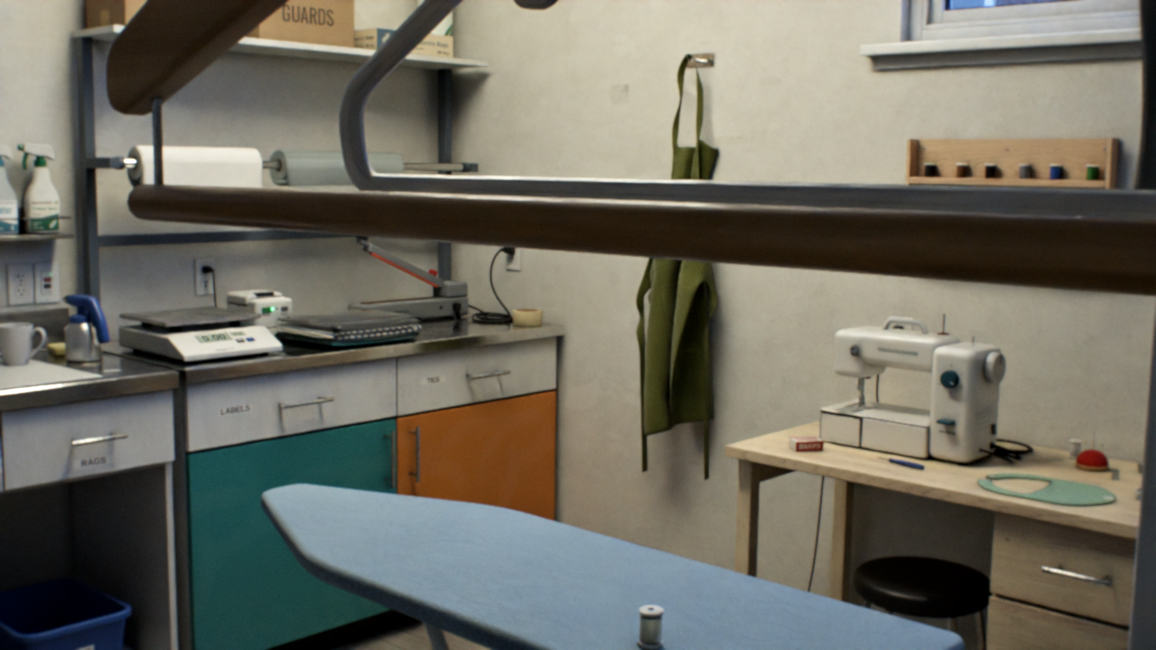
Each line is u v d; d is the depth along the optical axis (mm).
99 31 3274
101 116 3486
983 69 3050
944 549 3231
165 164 3392
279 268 3975
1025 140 2985
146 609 3238
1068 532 2451
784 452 2924
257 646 3333
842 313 3383
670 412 3639
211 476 3180
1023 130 2994
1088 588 2432
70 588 3323
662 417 3669
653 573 1633
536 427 4062
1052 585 2483
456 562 1667
